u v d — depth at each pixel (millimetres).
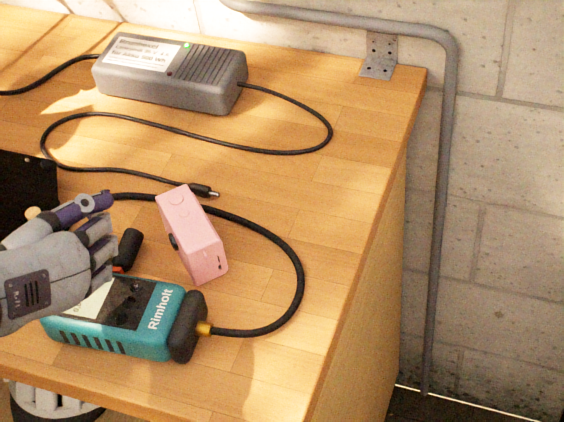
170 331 786
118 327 786
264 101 1034
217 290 860
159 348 783
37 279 688
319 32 1068
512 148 1110
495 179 1164
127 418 1188
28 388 1140
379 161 954
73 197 960
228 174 962
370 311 1133
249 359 806
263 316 835
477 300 1393
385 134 980
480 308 1408
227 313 841
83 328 795
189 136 1003
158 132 1015
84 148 1009
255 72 1070
